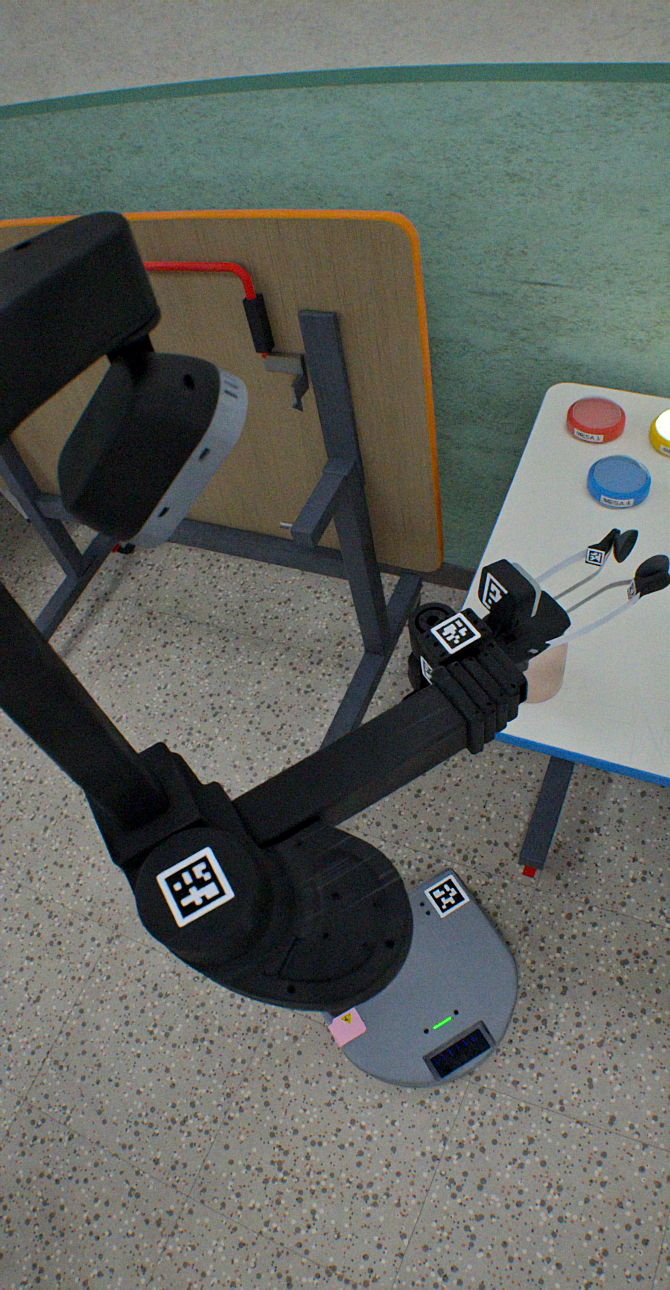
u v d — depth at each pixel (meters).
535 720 0.923
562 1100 1.263
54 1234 1.259
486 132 1.015
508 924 1.466
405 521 1.389
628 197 1.010
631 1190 1.157
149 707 1.912
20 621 0.373
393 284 1.004
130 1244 1.234
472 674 0.608
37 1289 1.210
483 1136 1.253
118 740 0.480
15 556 2.328
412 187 1.134
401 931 0.507
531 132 0.989
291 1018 1.434
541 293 1.203
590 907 1.454
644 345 1.201
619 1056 1.287
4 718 1.973
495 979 1.264
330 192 1.196
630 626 0.973
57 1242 1.251
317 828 0.560
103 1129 1.360
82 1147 1.345
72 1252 1.238
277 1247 1.200
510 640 0.732
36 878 1.695
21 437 1.661
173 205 1.329
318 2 0.944
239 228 1.022
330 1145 1.288
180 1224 1.243
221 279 1.108
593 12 0.836
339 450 1.293
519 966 1.416
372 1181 1.241
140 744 1.854
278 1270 1.178
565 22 0.856
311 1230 1.208
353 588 1.552
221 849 0.494
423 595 1.961
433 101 1.005
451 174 1.091
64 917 1.630
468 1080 1.314
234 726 1.837
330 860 0.547
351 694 1.683
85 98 1.196
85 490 0.408
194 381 0.396
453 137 1.040
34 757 1.886
